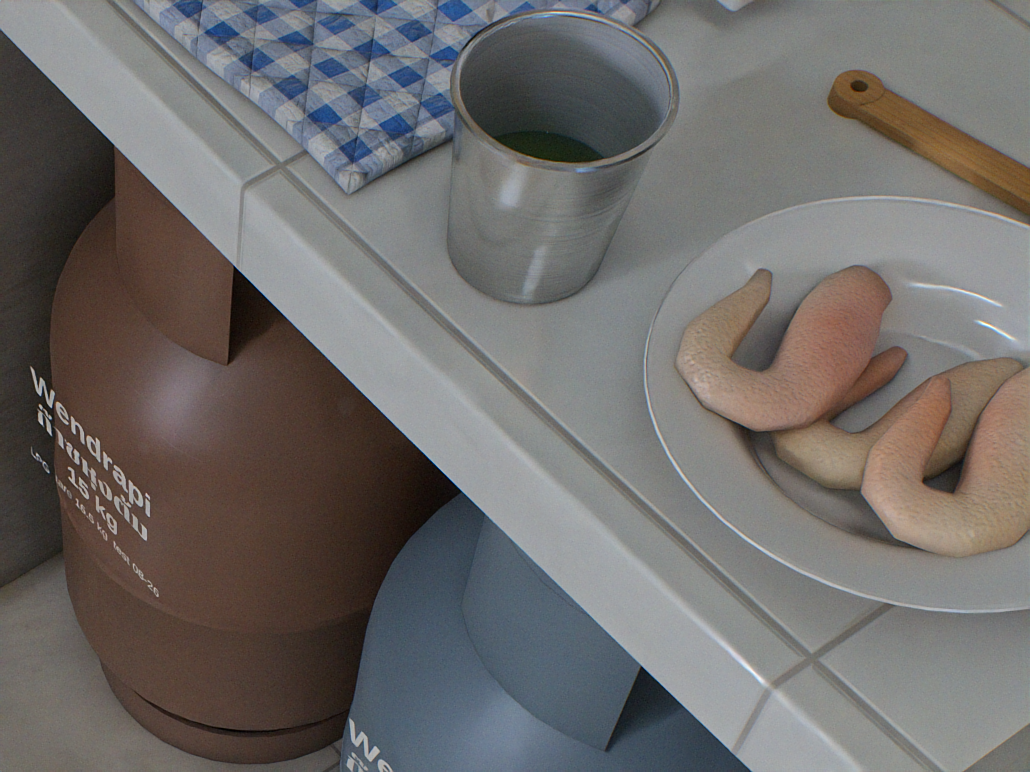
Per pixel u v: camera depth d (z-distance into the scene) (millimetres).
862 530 695
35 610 1695
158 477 1268
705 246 775
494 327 753
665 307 717
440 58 821
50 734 1629
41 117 1299
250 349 1218
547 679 1051
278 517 1267
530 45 734
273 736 1573
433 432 765
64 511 1438
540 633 1029
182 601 1377
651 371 701
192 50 824
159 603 1389
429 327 753
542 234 719
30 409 1535
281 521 1271
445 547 1170
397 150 790
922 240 740
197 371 1228
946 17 843
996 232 738
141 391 1249
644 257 772
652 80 719
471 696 1111
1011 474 676
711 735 1075
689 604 686
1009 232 737
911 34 838
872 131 808
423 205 786
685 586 690
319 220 782
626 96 734
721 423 698
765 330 729
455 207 742
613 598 720
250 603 1357
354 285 764
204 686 1467
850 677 670
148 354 1242
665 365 704
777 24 842
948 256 738
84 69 856
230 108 814
